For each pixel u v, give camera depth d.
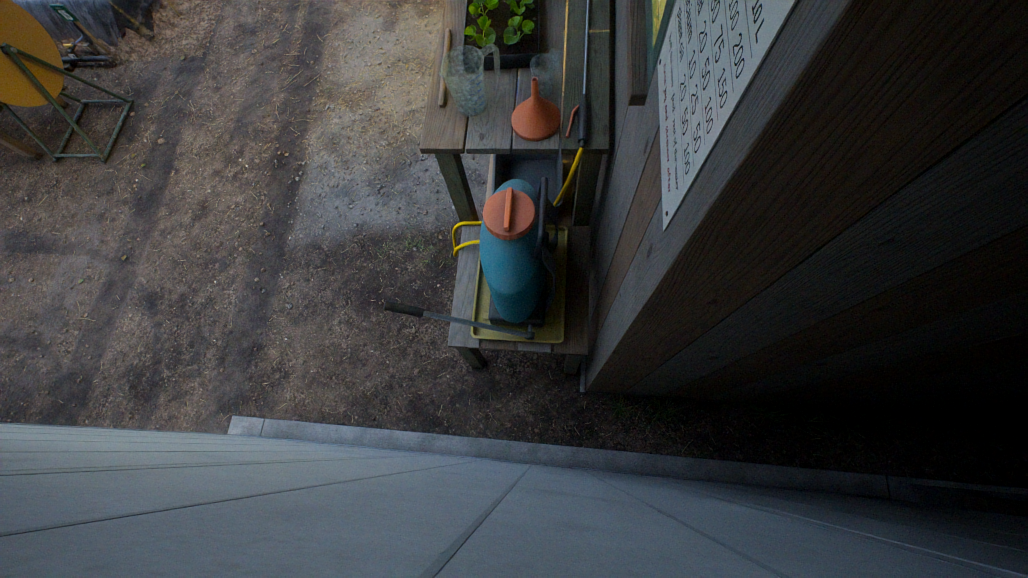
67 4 2.620
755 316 0.726
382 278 2.079
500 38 1.296
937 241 0.454
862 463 1.609
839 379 1.130
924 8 0.234
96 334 2.151
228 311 2.112
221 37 2.777
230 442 1.169
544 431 1.768
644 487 0.909
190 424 1.940
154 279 2.219
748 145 0.351
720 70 0.413
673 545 0.305
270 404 1.933
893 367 0.963
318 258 2.156
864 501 1.183
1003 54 0.254
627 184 0.950
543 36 1.337
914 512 0.919
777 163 0.362
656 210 0.664
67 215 2.424
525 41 1.281
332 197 2.269
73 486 0.315
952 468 1.573
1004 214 0.400
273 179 2.353
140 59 2.788
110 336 2.139
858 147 0.336
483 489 0.563
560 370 1.842
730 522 0.462
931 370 0.959
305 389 1.937
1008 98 0.283
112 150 2.554
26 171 2.571
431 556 0.217
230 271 2.185
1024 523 0.896
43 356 2.141
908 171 0.357
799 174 0.373
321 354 1.983
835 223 0.440
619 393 1.750
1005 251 0.462
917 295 0.589
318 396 1.920
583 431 1.752
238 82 2.626
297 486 0.427
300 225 2.231
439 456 1.575
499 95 1.279
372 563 0.196
